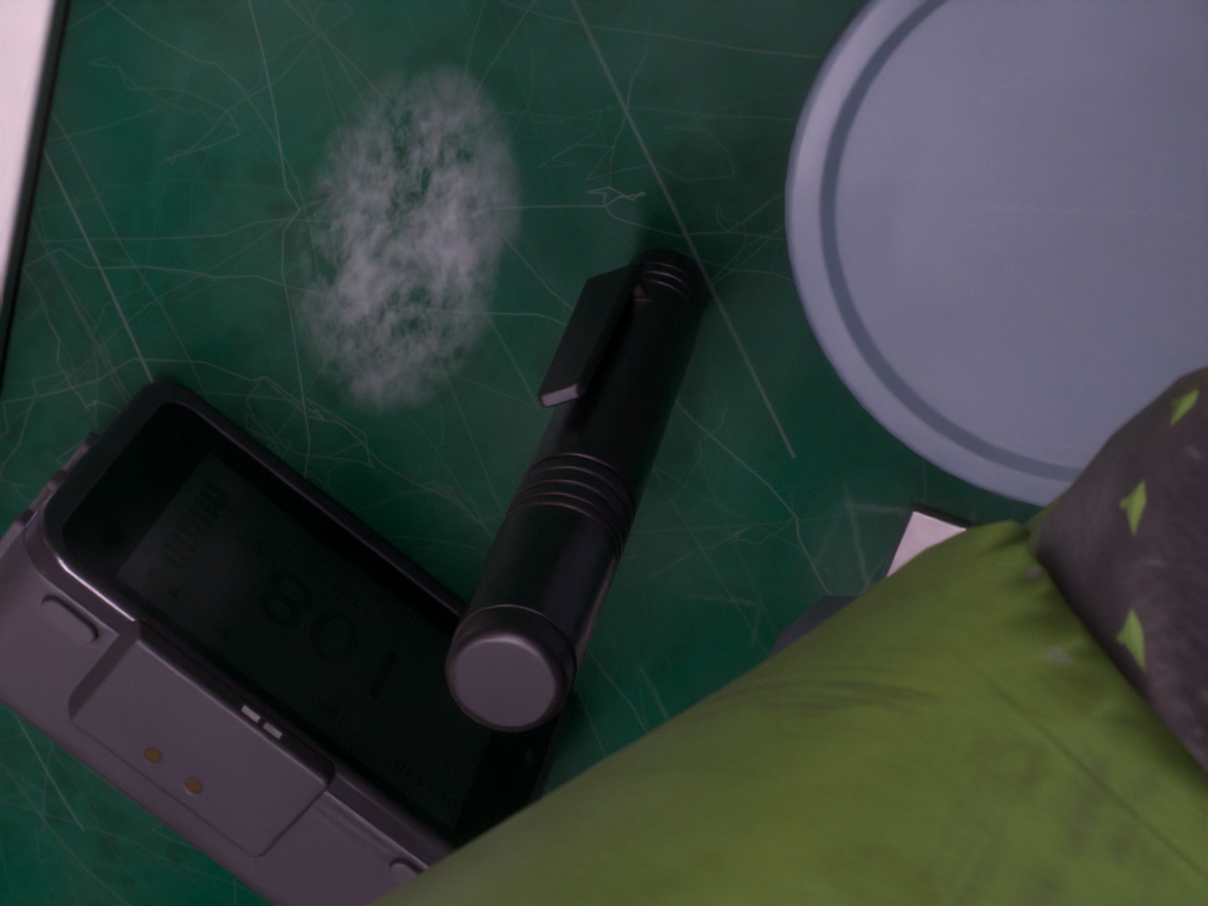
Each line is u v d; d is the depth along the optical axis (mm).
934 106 298
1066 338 310
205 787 347
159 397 384
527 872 51
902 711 54
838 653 59
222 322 385
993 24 292
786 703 56
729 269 364
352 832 351
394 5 354
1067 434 316
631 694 405
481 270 372
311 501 392
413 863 352
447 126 362
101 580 340
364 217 372
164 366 391
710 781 53
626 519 293
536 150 361
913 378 316
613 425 305
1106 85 293
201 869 441
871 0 292
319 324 382
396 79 360
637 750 58
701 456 381
